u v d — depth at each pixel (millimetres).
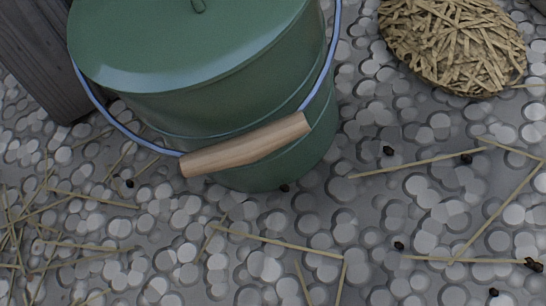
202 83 334
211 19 360
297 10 370
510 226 463
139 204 484
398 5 605
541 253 445
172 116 364
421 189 492
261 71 369
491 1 618
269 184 481
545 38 612
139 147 529
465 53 549
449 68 556
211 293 424
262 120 402
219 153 374
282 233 465
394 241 458
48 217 468
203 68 335
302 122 393
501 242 454
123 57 341
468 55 558
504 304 416
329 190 495
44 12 458
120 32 356
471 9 581
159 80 330
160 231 465
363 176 504
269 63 372
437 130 535
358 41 622
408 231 464
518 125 535
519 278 430
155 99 344
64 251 444
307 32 406
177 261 444
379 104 560
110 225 467
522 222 465
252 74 364
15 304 401
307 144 476
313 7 412
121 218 473
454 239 458
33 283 418
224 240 460
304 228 468
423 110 553
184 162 369
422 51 568
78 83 522
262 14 363
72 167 511
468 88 549
